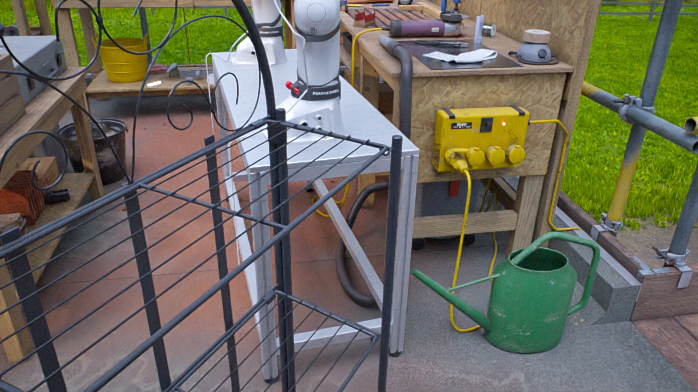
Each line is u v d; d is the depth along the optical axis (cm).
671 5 168.4
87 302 191.8
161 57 1554.1
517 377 163.9
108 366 165.1
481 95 179.8
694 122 158.4
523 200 203.6
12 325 159.0
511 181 250.7
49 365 69.5
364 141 89.8
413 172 141.7
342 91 183.6
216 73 216.1
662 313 189.1
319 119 140.2
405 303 161.4
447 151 177.4
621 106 184.6
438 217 203.4
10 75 176.3
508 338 170.8
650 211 766.0
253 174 128.8
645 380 163.7
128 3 323.5
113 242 227.0
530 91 182.4
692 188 174.0
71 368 164.2
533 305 163.4
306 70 135.1
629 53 1687.0
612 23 2209.9
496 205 232.1
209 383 159.8
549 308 164.6
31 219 205.7
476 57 180.6
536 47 182.1
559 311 167.0
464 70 173.1
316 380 161.6
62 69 230.0
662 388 161.0
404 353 172.1
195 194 266.6
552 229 214.3
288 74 201.9
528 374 165.1
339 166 134.8
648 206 777.9
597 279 187.6
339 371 164.9
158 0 325.7
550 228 210.7
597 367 168.1
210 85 357.4
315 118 141.0
